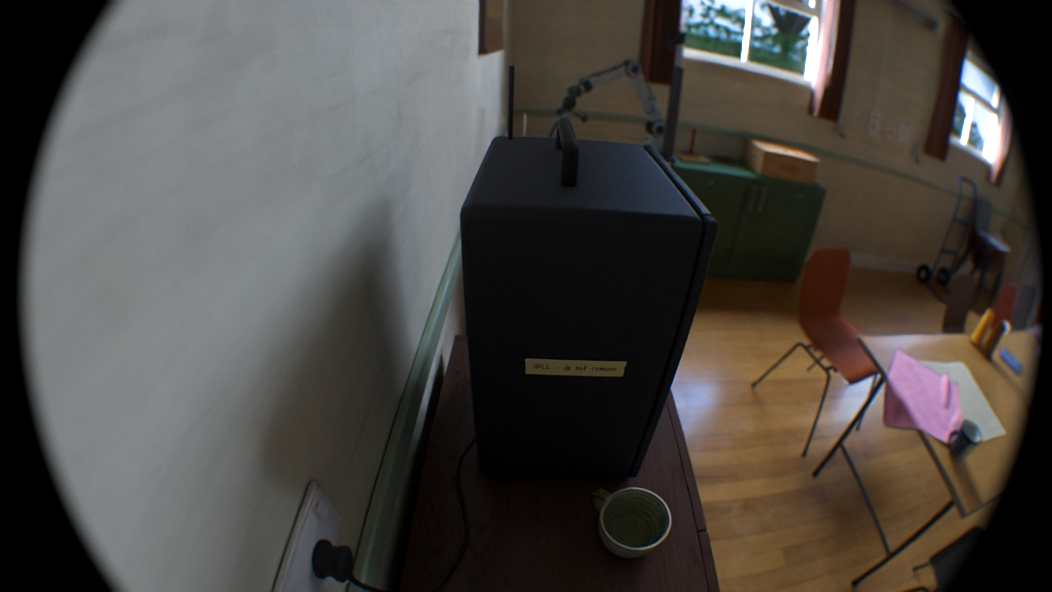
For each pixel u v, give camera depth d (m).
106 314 0.119
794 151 2.433
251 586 0.201
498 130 1.924
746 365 2.100
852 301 2.670
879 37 2.044
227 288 0.216
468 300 0.441
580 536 0.546
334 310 0.378
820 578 1.081
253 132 0.225
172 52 0.134
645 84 1.591
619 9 2.235
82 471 0.093
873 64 2.180
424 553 0.511
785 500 1.402
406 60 0.516
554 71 2.488
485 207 0.388
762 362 2.119
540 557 0.518
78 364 0.101
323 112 0.317
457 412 0.738
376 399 0.497
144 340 0.145
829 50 2.080
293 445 0.293
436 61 0.675
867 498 1.103
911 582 0.928
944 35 1.848
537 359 0.481
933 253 3.033
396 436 0.539
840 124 2.470
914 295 2.800
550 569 0.502
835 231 3.006
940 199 2.704
